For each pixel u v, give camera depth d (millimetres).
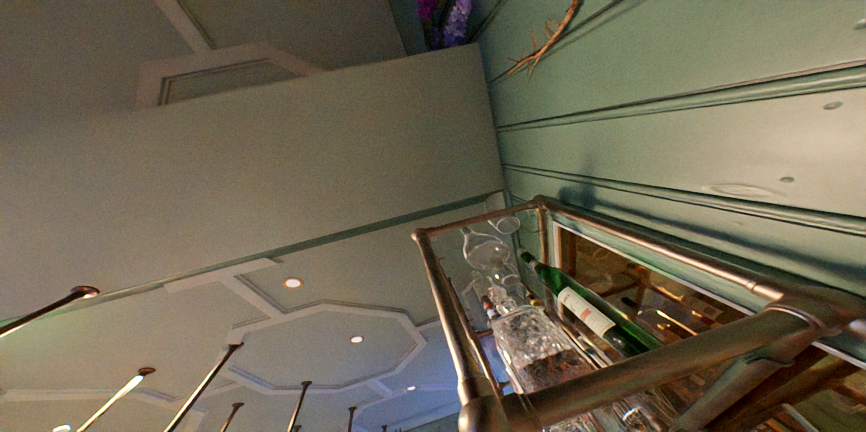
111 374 1073
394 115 685
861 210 198
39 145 552
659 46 276
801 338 220
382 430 2045
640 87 314
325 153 699
